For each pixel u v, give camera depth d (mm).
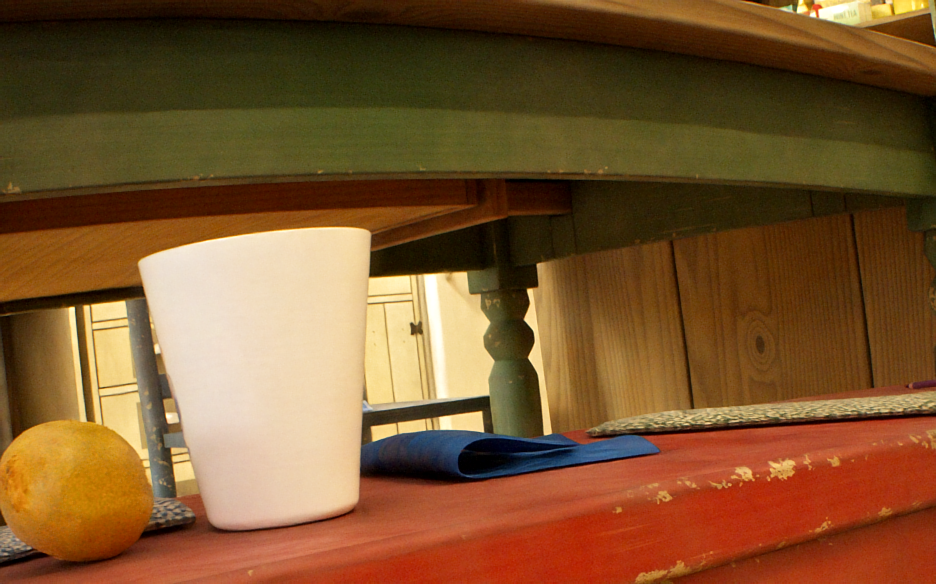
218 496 427
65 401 3268
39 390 3448
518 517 402
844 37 897
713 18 805
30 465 368
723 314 1536
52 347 3292
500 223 1631
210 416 416
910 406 636
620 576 427
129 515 389
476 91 766
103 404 3230
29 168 596
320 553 359
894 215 1301
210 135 658
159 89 636
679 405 1634
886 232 1315
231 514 427
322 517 433
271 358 408
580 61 817
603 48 829
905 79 995
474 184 1033
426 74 742
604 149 836
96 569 378
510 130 786
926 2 2726
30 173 596
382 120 726
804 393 1466
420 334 3836
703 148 895
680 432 673
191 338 408
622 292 1665
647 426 671
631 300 1655
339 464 432
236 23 659
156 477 1861
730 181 921
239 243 394
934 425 579
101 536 383
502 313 1665
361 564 363
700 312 1565
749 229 1468
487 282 1654
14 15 568
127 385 3269
